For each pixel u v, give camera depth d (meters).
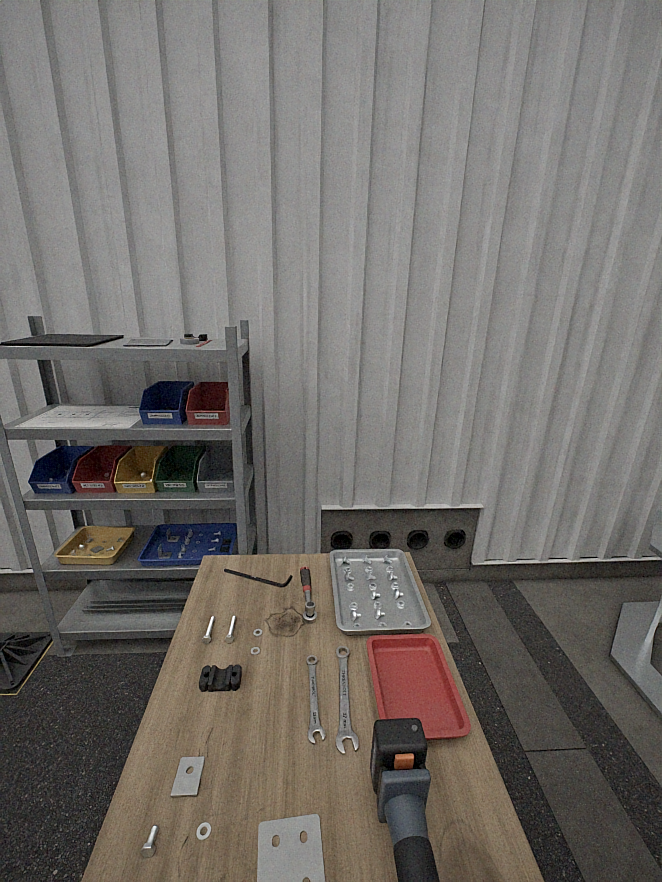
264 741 0.687
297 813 0.591
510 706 1.660
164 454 1.758
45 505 1.569
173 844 0.553
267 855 0.543
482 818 0.591
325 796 0.613
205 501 1.609
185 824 0.574
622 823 1.287
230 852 0.547
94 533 1.912
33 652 1.821
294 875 0.525
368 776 0.640
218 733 0.697
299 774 0.640
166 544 1.868
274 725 0.713
